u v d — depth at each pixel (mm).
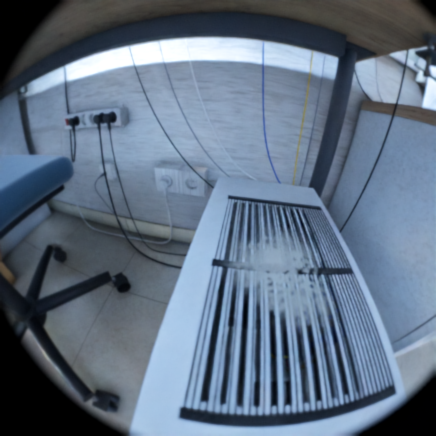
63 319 298
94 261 518
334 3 123
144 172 555
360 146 384
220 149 501
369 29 150
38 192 157
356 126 401
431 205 174
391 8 86
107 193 615
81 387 136
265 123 455
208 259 169
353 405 52
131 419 153
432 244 162
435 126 162
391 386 56
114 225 694
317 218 251
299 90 401
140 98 430
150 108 446
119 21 180
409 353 279
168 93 423
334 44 206
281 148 487
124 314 390
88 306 369
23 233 471
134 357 294
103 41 208
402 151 242
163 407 54
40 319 210
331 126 329
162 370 75
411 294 176
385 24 120
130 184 584
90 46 209
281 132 464
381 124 300
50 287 360
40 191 160
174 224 663
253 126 461
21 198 127
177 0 153
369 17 123
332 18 160
